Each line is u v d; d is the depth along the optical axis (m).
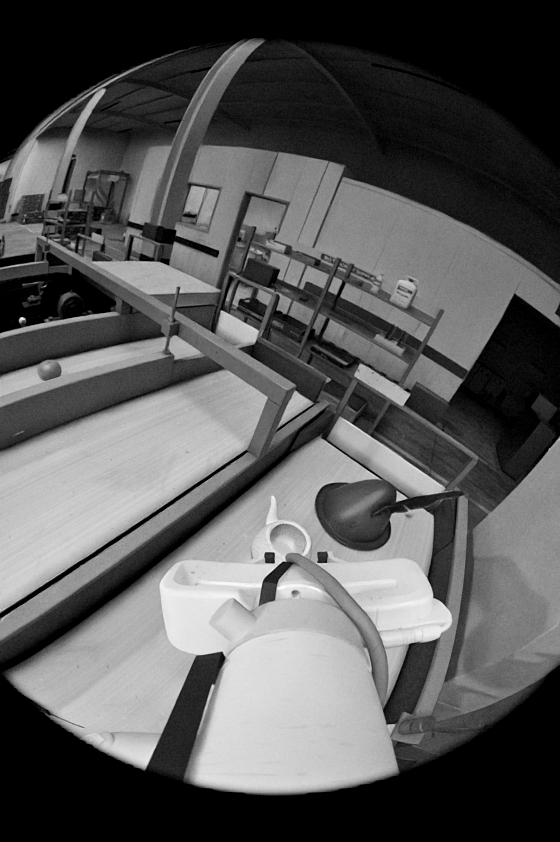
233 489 0.659
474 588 0.570
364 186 3.475
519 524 0.561
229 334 1.170
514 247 5.248
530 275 2.732
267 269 1.001
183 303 0.989
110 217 11.007
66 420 0.525
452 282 3.381
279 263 4.592
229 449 0.658
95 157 9.650
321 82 3.462
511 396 6.525
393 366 4.248
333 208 3.844
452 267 3.306
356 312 4.268
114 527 0.414
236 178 4.374
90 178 10.395
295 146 7.102
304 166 3.729
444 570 0.623
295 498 0.770
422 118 3.554
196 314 1.077
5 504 0.346
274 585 0.165
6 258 1.253
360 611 0.131
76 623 0.357
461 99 1.953
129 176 10.657
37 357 0.628
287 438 0.802
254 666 0.089
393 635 0.135
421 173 5.750
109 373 0.565
